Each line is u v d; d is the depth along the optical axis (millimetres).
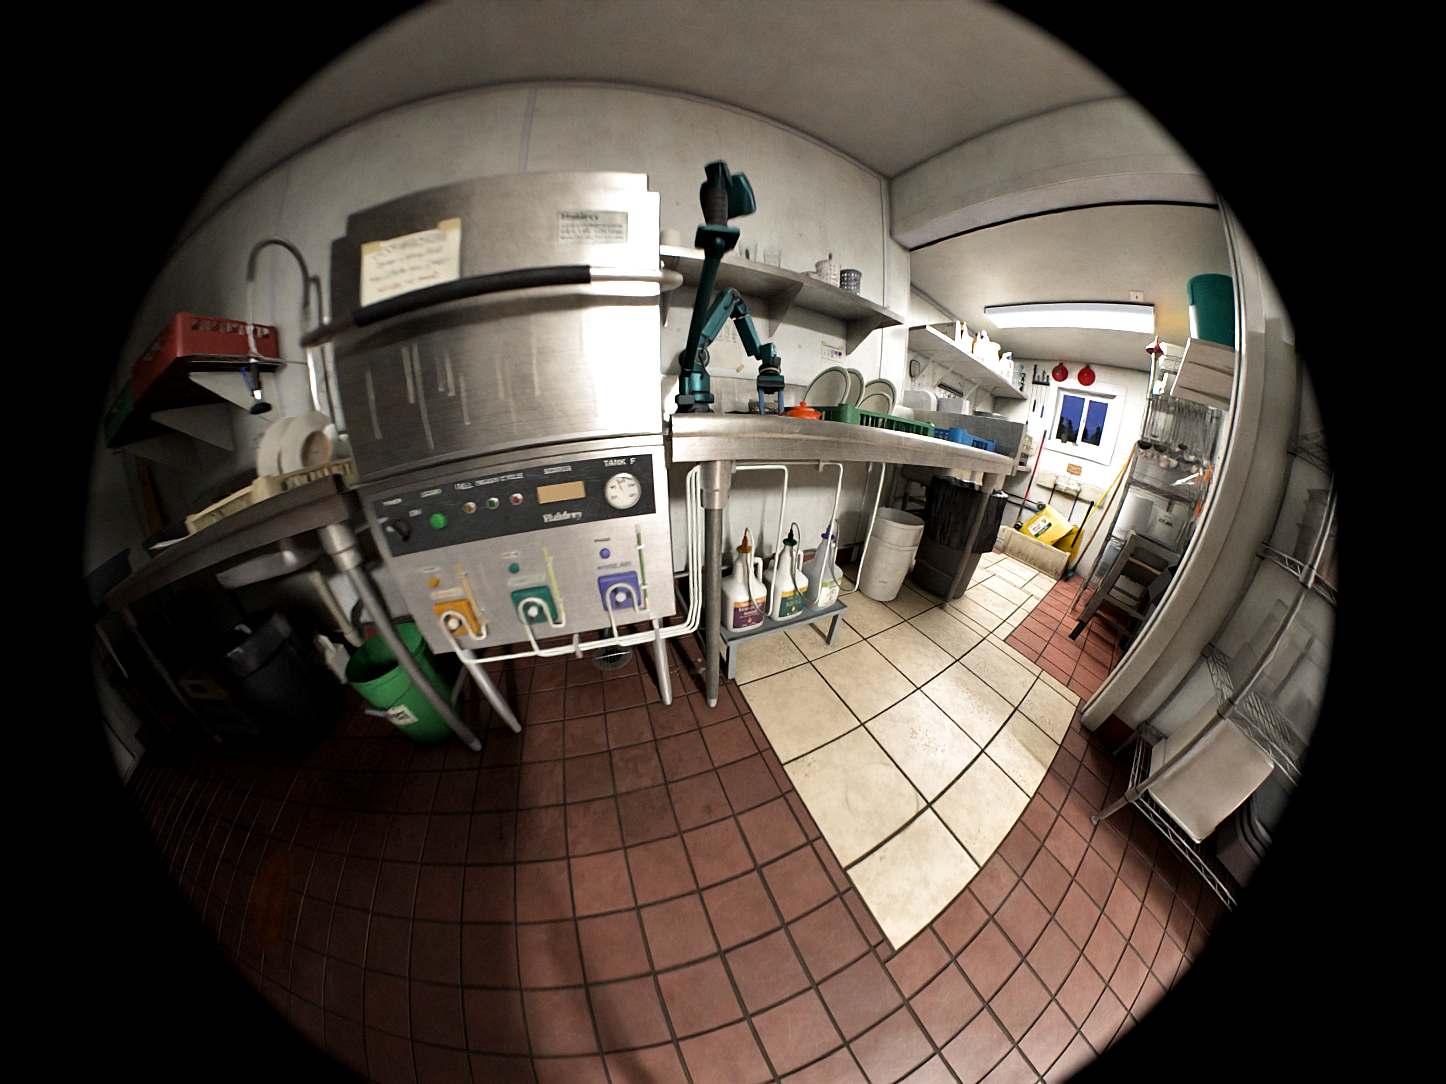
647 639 693
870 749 756
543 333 373
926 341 1358
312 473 394
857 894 399
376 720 673
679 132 509
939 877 378
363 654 590
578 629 651
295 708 428
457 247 239
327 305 374
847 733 823
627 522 582
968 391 1990
